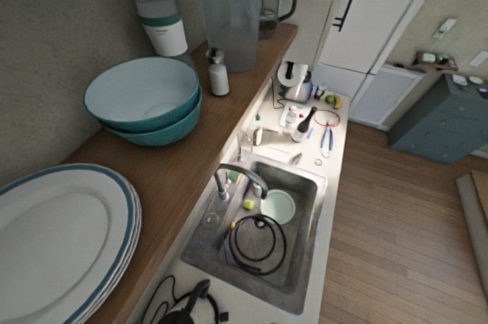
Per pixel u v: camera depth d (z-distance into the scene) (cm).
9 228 20.5
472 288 146.4
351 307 137.5
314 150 106.1
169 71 29.8
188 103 23.7
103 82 26.0
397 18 95.9
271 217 98.5
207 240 77.4
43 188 22.4
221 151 29.9
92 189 22.8
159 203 24.4
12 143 22.4
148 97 30.8
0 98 20.4
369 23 101.5
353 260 155.1
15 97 21.4
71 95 26.3
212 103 35.8
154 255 21.0
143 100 30.4
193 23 44.4
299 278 70.8
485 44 146.4
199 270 71.5
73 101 26.8
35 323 15.5
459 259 157.9
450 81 162.2
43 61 22.6
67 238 20.1
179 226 24.3
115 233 19.6
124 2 28.8
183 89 30.8
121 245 18.8
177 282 69.1
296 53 64.8
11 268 18.4
